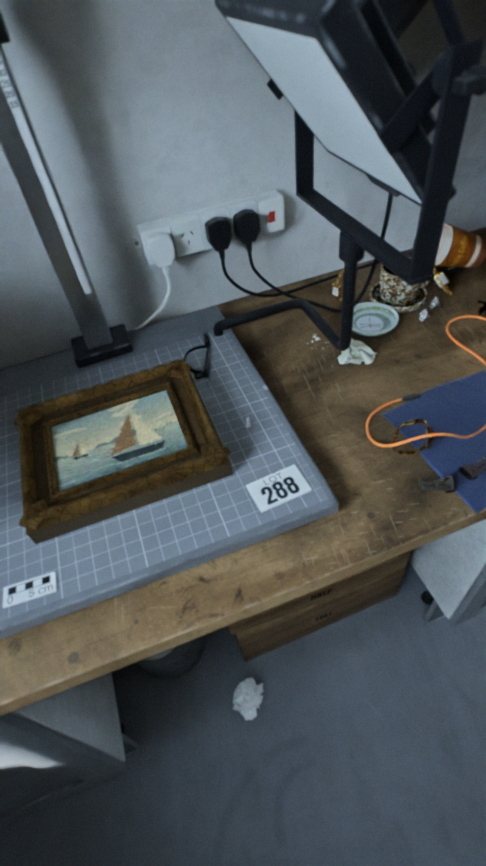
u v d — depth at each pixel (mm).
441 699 1207
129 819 1111
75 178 702
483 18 746
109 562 539
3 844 1107
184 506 580
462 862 1002
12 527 587
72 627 523
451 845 1021
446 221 992
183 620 515
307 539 565
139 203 758
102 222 759
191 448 601
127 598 539
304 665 1300
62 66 610
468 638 1299
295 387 747
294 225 879
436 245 461
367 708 1212
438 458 623
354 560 540
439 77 362
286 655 1323
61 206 626
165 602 531
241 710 1211
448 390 705
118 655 497
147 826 1099
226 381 729
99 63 621
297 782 1124
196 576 549
